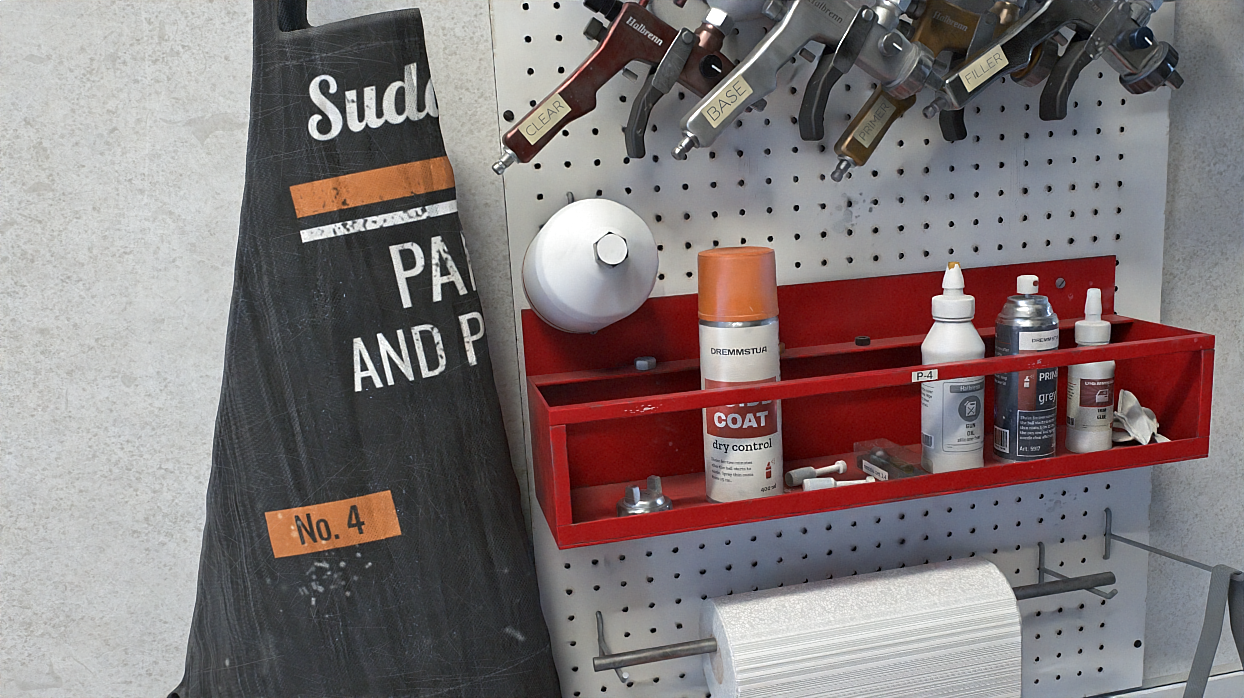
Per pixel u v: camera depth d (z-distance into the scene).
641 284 0.727
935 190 0.900
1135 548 1.021
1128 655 1.044
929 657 0.835
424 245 0.721
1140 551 1.023
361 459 0.741
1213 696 1.076
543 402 0.751
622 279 0.710
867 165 0.881
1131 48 0.797
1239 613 0.868
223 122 0.780
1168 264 0.994
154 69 0.763
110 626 0.831
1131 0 0.799
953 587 0.858
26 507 0.799
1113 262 0.950
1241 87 0.976
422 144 0.708
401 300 0.724
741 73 0.728
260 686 0.771
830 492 0.788
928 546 0.966
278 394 0.739
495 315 0.855
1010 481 0.823
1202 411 0.852
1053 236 0.935
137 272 0.786
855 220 0.888
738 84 0.728
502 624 0.784
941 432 0.840
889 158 0.885
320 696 0.767
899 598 0.846
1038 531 0.991
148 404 0.806
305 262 0.721
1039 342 0.835
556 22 0.801
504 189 0.816
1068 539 1.001
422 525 0.752
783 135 0.859
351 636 0.760
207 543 0.787
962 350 0.821
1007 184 0.915
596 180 0.831
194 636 0.808
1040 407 0.846
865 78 0.866
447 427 0.746
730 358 0.774
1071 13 0.781
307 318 0.728
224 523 0.771
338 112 0.700
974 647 0.844
